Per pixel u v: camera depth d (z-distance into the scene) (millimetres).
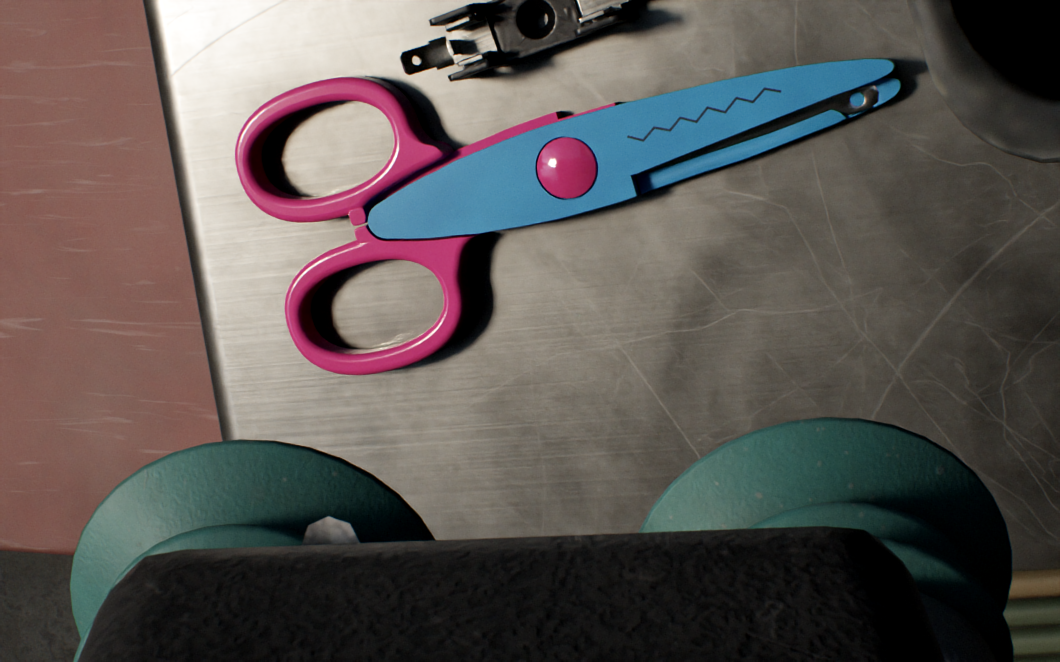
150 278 685
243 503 132
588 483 339
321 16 335
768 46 310
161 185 674
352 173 340
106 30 667
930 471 133
